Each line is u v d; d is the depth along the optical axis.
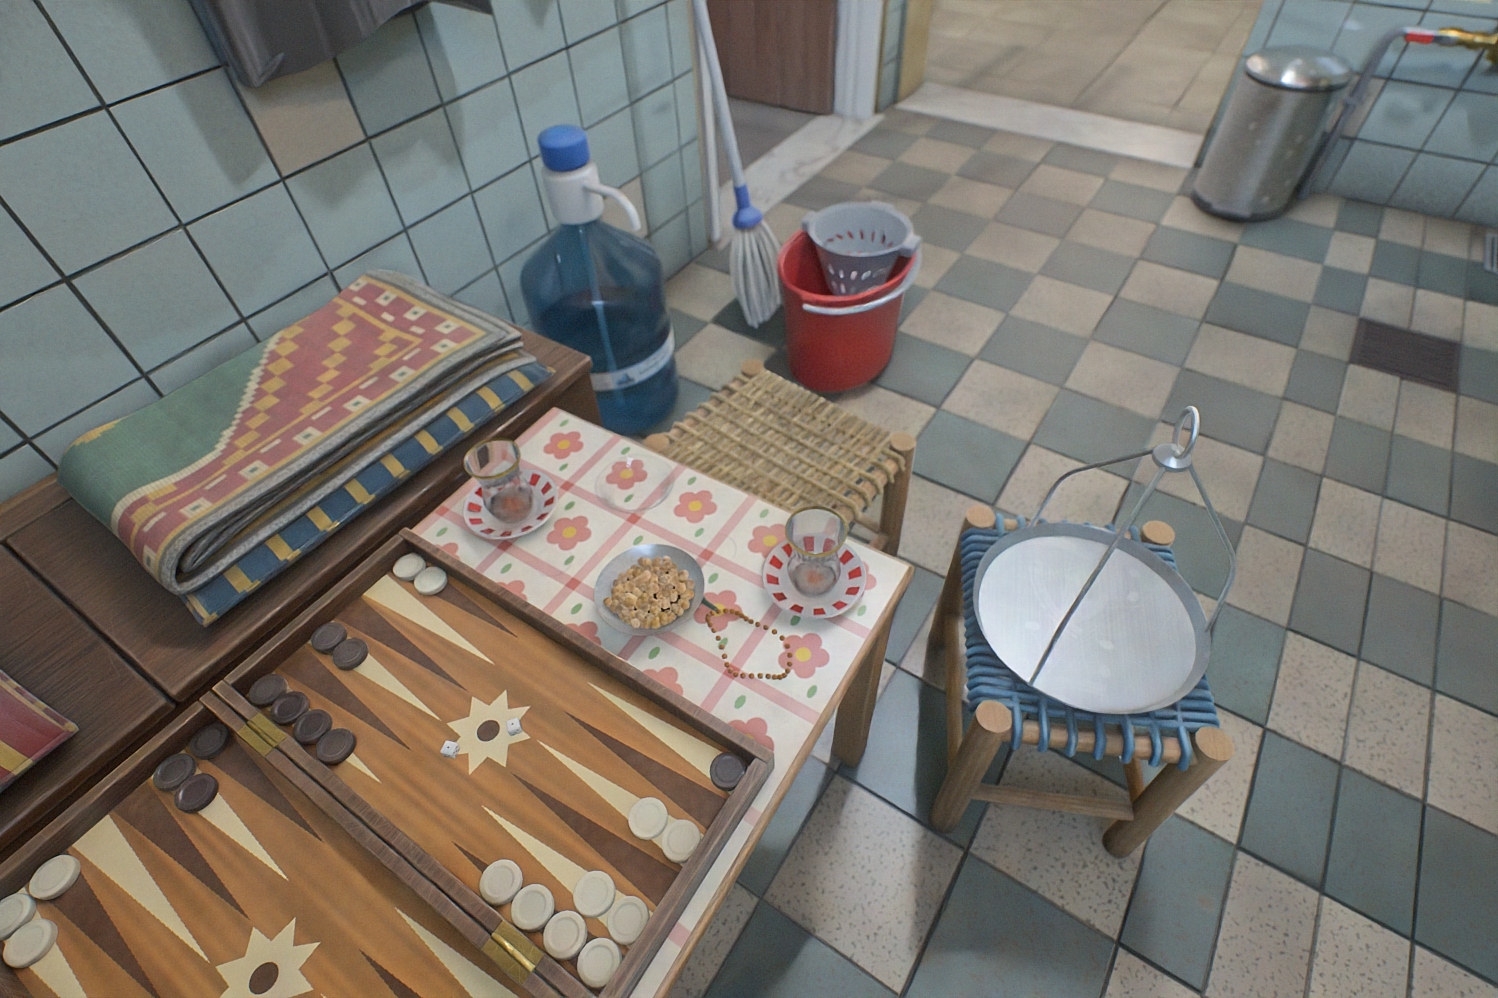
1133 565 0.922
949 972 0.918
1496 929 0.927
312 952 0.551
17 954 0.551
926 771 1.082
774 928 0.957
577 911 0.562
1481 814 1.016
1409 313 1.747
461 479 1.000
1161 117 2.489
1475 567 1.278
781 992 0.911
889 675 1.184
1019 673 0.832
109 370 0.992
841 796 1.063
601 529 0.818
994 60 2.875
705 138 1.858
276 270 1.119
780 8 2.416
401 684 0.693
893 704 1.152
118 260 0.952
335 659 0.704
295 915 0.568
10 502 0.948
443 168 1.282
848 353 1.551
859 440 1.094
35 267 0.888
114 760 0.752
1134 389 1.607
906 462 1.087
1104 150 2.340
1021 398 1.601
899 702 1.154
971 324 1.779
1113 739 0.789
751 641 0.719
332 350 0.991
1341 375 1.613
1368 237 1.970
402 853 0.572
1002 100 2.616
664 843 0.585
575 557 0.794
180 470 0.851
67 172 0.878
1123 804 0.925
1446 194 1.979
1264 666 1.171
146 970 0.547
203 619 0.783
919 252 1.564
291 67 0.985
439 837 0.602
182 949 0.555
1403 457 1.450
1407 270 1.861
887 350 1.646
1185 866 0.987
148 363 1.027
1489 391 1.563
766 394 1.171
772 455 1.084
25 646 0.805
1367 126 1.979
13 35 0.797
